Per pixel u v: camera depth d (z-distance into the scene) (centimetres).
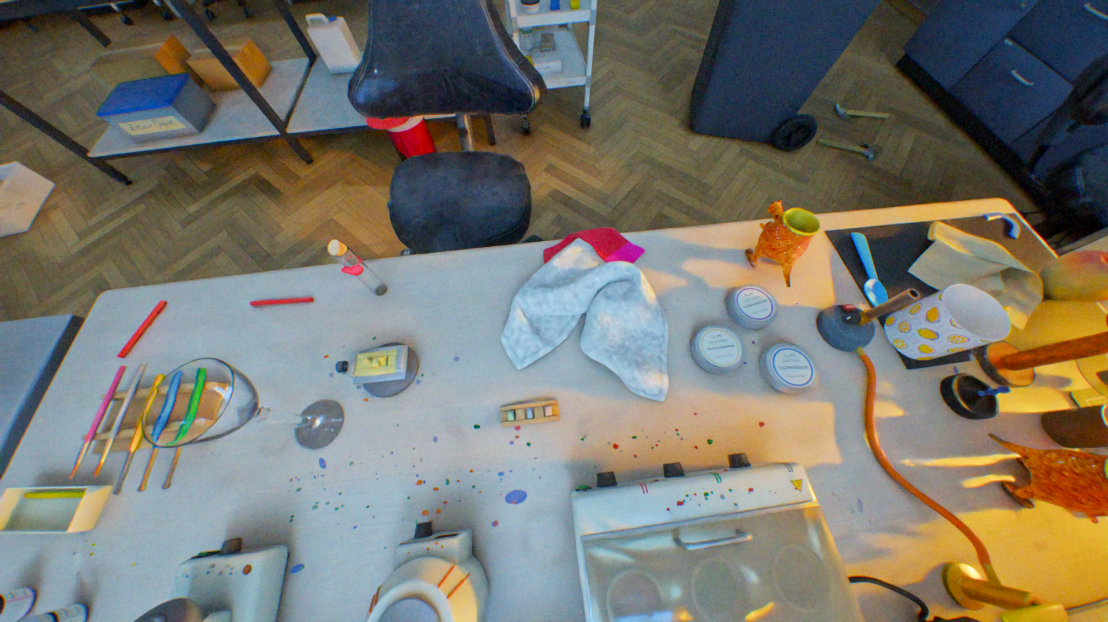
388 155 184.1
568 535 35.1
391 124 144.7
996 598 28.9
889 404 40.7
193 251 156.0
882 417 40.0
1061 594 31.7
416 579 26.6
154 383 40.0
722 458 38.3
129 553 34.5
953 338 37.2
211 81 176.3
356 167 180.2
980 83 175.7
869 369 41.3
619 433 39.7
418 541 30.6
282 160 184.0
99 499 36.2
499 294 48.5
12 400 44.1
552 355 44.2
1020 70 159.4
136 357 44.8
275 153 186.9
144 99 150.0
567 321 45.9
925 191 167.7
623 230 157.8
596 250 49.3
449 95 86.1
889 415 40.1
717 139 186.7
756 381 42.3
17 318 140.9
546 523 35.6
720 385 42.1
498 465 38.3
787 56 144.7
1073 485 30.6
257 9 272.1
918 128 190.7
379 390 41.5
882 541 34.3
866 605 31.9
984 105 175.4
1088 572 32.4
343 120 165.9
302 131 165.0
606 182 172.2
